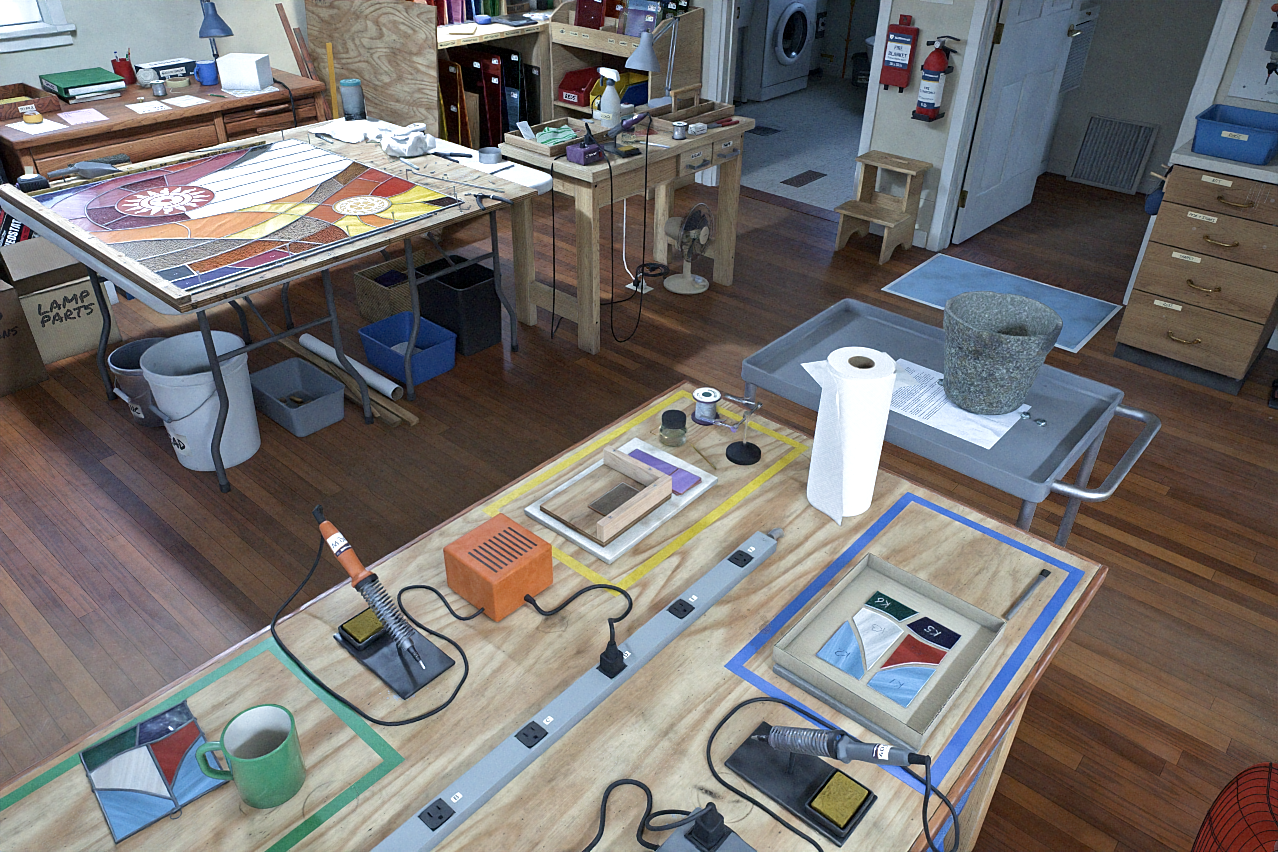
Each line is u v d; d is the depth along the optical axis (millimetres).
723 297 4178
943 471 3069
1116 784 2067
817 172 5720
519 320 3938
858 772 1176
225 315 3936
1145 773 2093
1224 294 3337
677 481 1662
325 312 3977
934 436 1780
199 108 3911
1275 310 3413
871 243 4760
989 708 1265
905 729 1190
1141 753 2138
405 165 3288
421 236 4710
